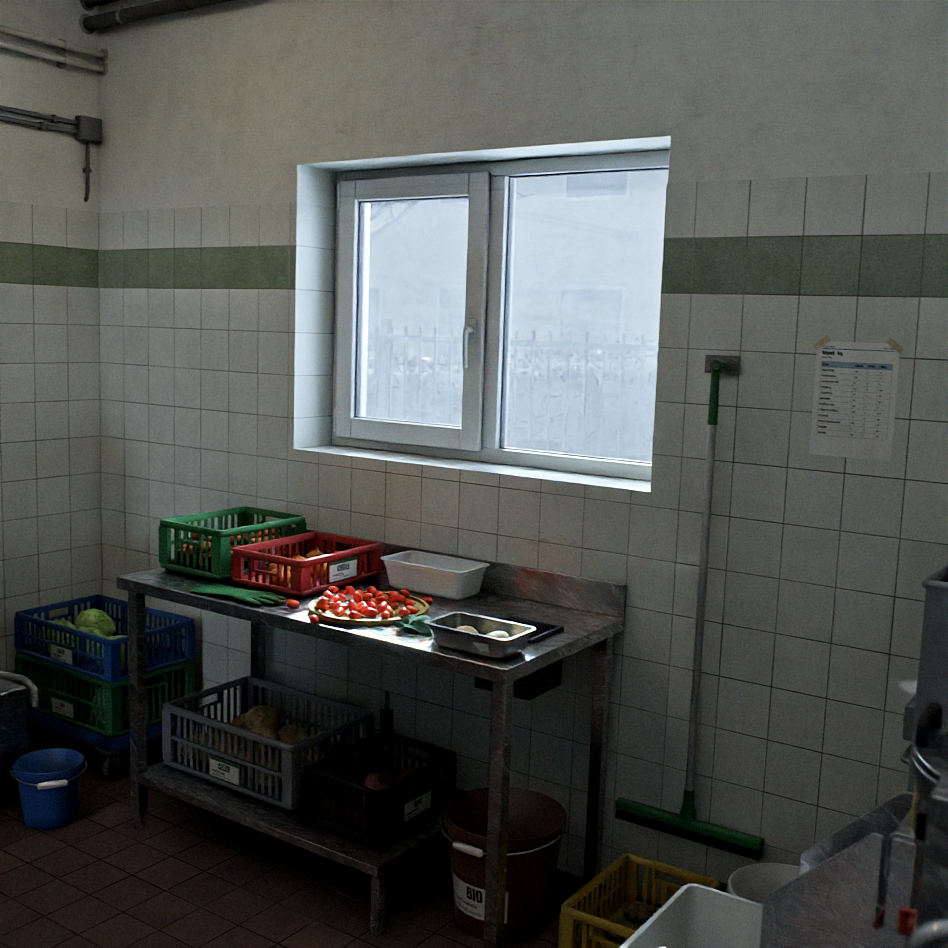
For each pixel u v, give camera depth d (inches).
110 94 170.77
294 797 132.40
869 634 112.03
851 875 73.64
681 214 119.42
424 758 139.36
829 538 113.49
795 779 117.85
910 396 107.69
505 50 130.13
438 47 135.45
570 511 130.65
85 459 177.32
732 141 115.63
